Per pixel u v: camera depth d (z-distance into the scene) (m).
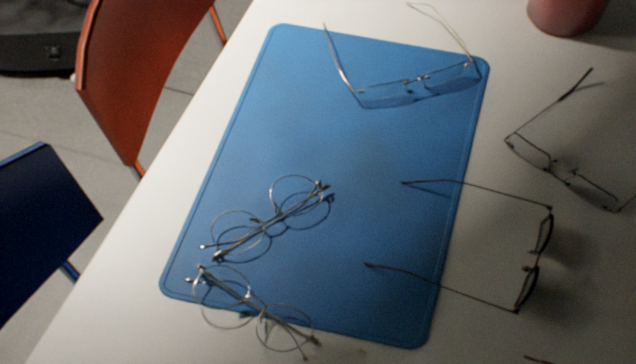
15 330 1.548
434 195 0.867
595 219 0.856
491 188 0.875
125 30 0.970
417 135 0.909
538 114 0.923
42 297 1.585
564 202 0.866
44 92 1.854
